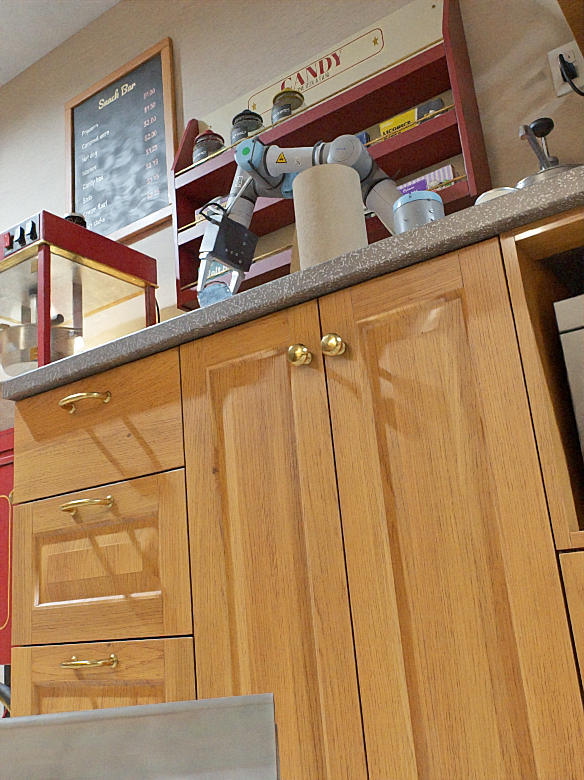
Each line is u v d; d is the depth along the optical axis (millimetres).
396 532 968
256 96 2070
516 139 1610
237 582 1097
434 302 993
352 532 998
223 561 1120
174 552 1172
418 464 961
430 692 901
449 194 1536
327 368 1067
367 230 1637
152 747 404
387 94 1711
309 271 1084
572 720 804
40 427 1421
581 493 930
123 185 2335
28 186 2662
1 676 2276
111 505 1269
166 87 2280
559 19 1601
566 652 820
